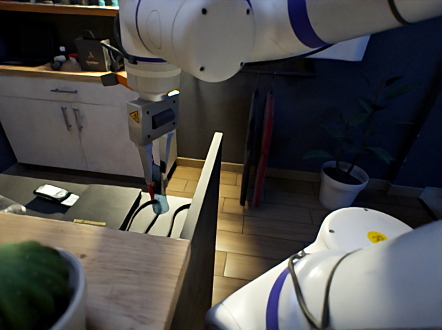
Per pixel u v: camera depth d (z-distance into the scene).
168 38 0.300
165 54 0.332
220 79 0.323
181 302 0.337
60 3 1.756
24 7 1.606
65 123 1.822
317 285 0.239
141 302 0.260
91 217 0.658
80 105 1.727
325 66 1.708
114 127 1.777
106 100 1.678
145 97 0.479
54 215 0.693
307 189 2.086
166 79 0.449
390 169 2.023
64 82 1.656
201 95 1.946
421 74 1.647
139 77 0.440
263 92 1.863
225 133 2.082
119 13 0.408
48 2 1.622
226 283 1.386
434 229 0.166
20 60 1.781
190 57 0.287
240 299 0.339
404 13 0.250
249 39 0.313
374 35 1.575
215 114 2.009
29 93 1.738
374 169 2.044
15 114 1.847
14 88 1.736
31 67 1.697
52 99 1.735
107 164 1.960
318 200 1.977
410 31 1.538
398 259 0.171
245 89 1.871
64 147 1.937
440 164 1.940
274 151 2.098
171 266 0.296
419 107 1.752
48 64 1.779
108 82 0.522
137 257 0.305
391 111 1.793
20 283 0.159
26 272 0.166
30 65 1.694
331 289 0.217
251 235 1.670
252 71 1.511
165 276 0.285
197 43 0.280
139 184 2.071
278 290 0.271
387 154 1.524
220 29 0.285
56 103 1.747
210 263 0.730
